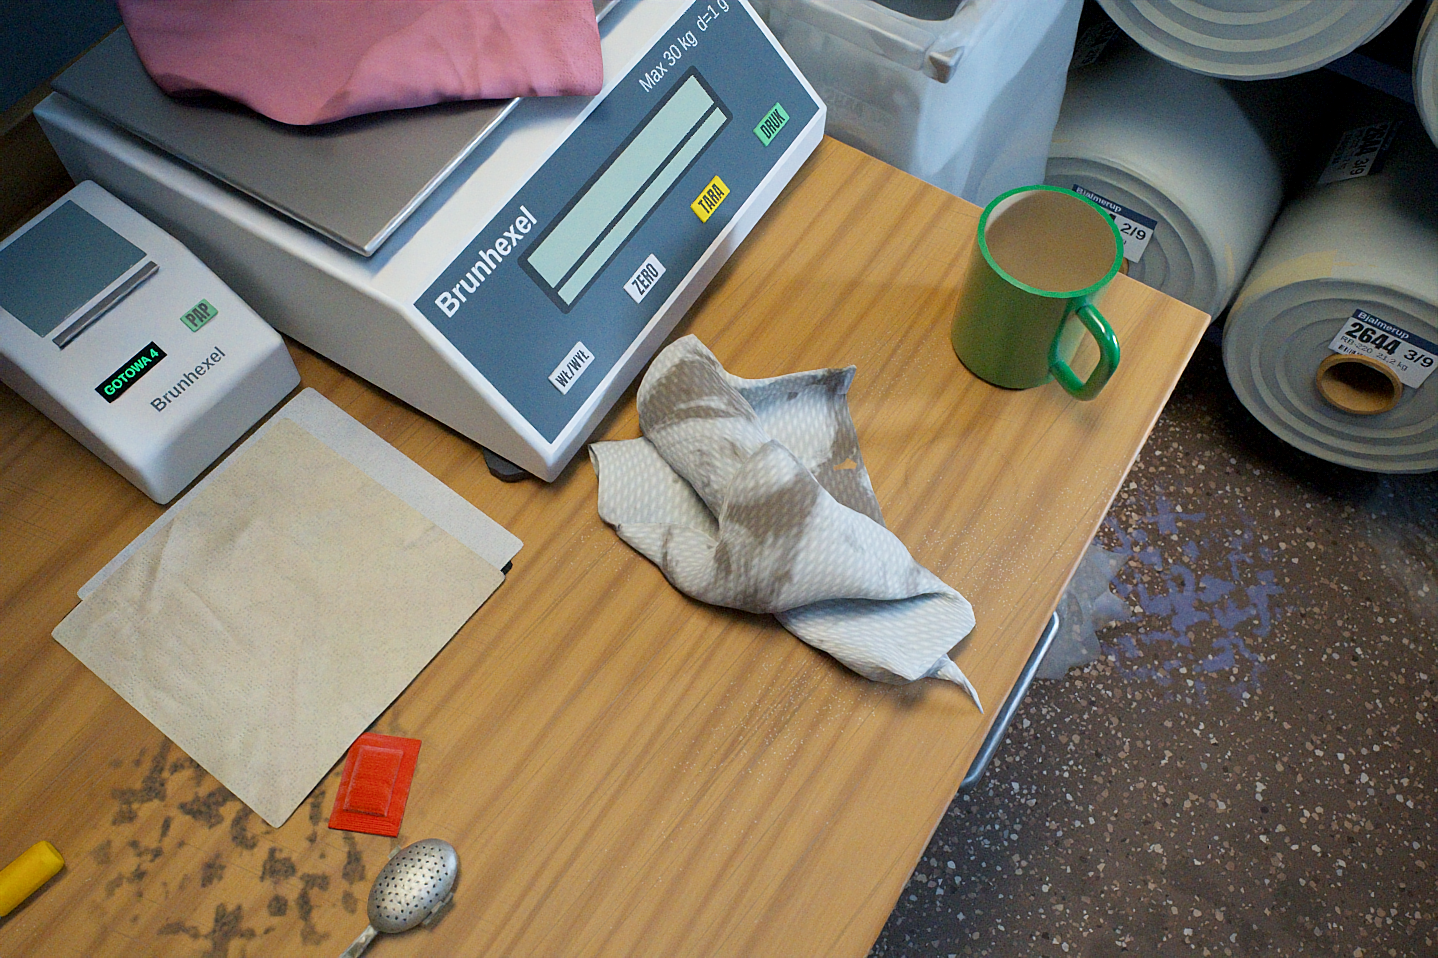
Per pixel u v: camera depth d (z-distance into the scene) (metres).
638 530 0.693
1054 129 1.385
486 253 0.666
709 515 0.709
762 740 0.646
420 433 0.735
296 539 0.695
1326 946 1.346
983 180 1.479
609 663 0.665
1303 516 1.614
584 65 0.686
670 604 0.683
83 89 0.680
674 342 0.716
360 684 0.652
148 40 0.678
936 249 0.814
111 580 0.679
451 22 0.680
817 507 0.645
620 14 0.749
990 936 1.345
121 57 0.693
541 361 0.681
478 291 0.662
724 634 0.675
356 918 0.598
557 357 0.687
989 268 0.688
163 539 0.693
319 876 0.607
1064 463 0.734
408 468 0.721
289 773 0.628
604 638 0.673
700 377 0.703
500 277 0.670
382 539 0.695
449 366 0.654
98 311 0.667
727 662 0.667
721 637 0.674
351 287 0.645
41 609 0.674
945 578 0.695
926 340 0.777
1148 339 0.781
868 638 0.652
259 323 0.703
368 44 0.696
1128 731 1.464
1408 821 1.417
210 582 0.680
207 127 0.668
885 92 1.447
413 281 0.644
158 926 0.594
